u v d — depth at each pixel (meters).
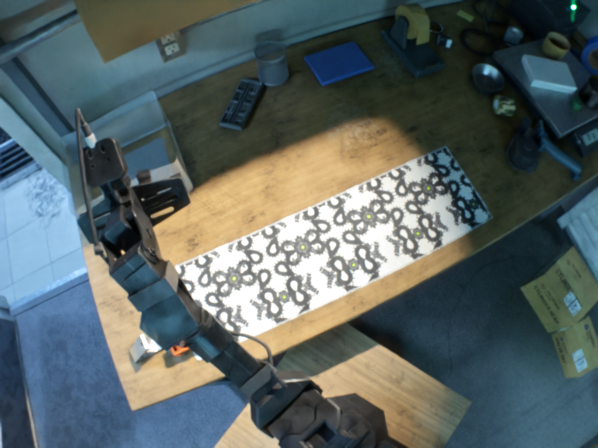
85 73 0.840
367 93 1.012
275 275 0.841
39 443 1.465
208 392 1.580
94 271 0.855
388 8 1.109
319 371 0.913
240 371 0.464
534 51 1.003
